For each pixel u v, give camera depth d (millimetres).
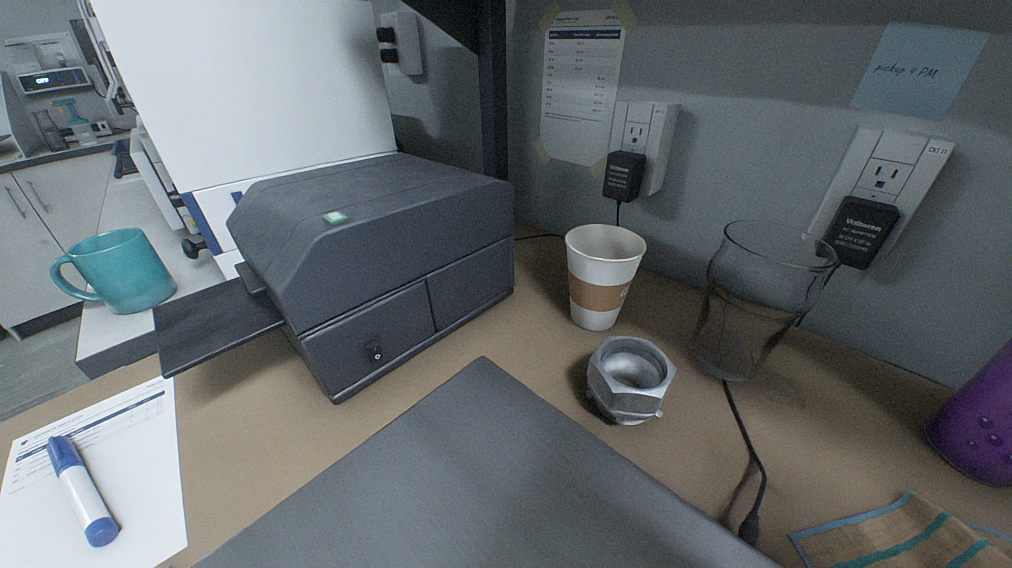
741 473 254
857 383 328
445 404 248
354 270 261
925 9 250
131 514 213
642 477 204
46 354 1452
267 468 251
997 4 219
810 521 223
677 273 519
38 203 1416
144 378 318
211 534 209
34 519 199
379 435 226
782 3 313
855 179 302
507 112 613
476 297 393
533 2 488
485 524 181
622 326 404
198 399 301
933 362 344
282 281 228
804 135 347
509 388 262
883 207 281
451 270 344
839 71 307
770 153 375
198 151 365
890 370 342
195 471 244
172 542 202
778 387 326
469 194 324
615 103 473
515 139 627
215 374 328
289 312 234
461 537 176
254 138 402
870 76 293
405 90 794
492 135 562
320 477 200
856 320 382
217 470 246
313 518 180
